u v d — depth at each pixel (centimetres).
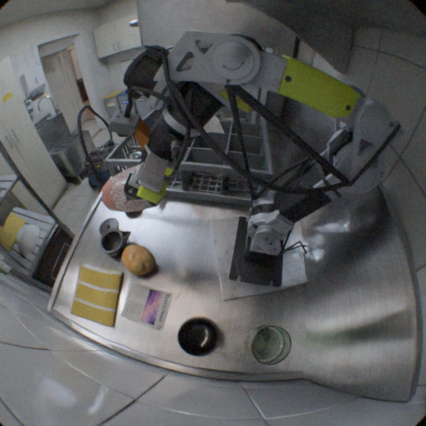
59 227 92.9
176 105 14.8
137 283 40.7
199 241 47.8
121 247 43.0
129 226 50.7
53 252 86.6
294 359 28.9
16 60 57.7
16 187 106.2
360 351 14.3
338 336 20.9
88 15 110.4
